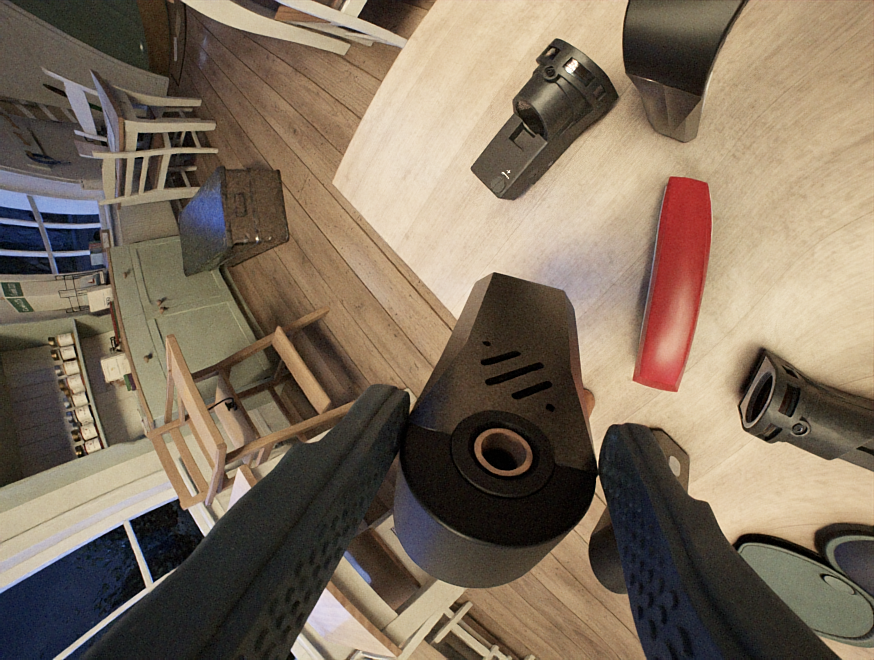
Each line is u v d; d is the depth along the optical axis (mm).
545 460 89
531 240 286
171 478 1110
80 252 1929
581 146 245
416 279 1325
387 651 708
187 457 1210
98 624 1040
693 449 239
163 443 1180
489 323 141
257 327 2108
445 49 284
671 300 189
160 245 1971
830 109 148
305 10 627
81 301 1510
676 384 198
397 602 1144
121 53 2503
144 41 2530
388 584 1132
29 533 1019
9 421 1142
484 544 70
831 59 146
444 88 296
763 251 183
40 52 2344
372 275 1449
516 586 1382
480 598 1543
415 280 1329
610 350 268
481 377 114
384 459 79
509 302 157
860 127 145
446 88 295
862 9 142
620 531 66
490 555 73
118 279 1598
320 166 1501
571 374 121
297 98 1513
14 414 1184
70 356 1317
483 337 132
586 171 248
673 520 51
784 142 159
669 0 89
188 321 1790
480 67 272
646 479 64
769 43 154
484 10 251
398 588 1100
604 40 206
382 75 1208
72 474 1098
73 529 1088
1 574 1035
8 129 2154
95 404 1285
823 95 148
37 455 1138
